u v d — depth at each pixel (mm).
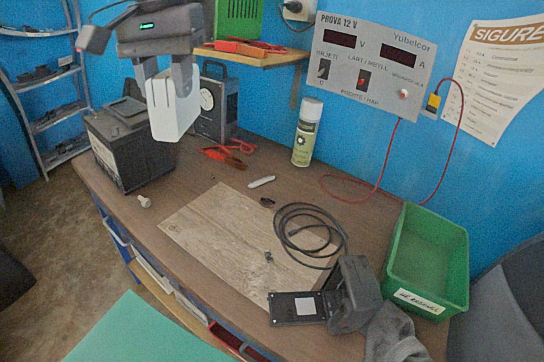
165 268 483
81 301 1080
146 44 230
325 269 497
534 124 389
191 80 297
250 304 430
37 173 1825
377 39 464
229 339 890
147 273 1093
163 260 486
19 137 1536
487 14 360
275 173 761
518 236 492
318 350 363
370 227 608
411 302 392
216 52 554
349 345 368
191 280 458
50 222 1474
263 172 760
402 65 460
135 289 1228
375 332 377
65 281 1147
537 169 415
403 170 677
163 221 569
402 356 302
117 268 1312
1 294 904
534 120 386
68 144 2124
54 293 1059
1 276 884
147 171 654
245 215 610
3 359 803
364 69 519
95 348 353
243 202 646
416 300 382
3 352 819
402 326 370
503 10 350
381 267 509
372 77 517
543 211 441
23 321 904
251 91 882
